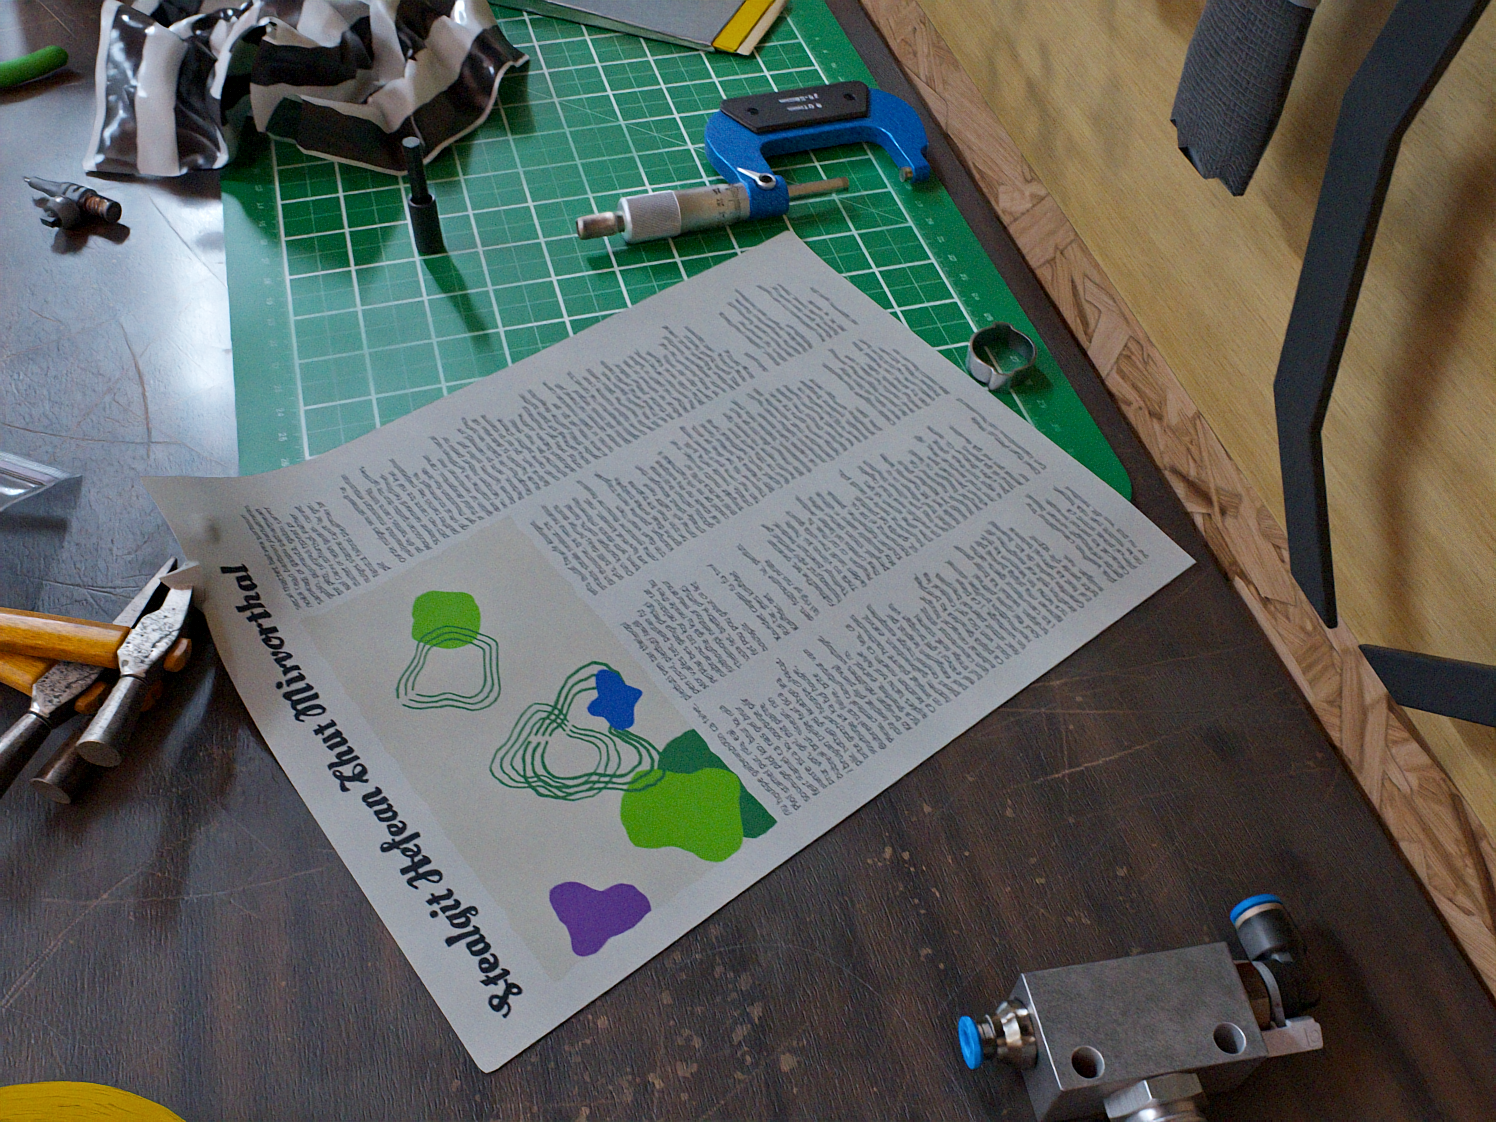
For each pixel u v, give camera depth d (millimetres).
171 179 565
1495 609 312
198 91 571
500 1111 327
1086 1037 317
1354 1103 335
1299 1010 335
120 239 538
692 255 539
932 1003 348
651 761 391
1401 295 323
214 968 347
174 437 468
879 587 433
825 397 488
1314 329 308
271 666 400
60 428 469
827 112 584
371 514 444
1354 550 358
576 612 421
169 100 555
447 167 572
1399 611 345
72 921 354
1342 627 395
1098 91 445
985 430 480
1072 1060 323
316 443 465
